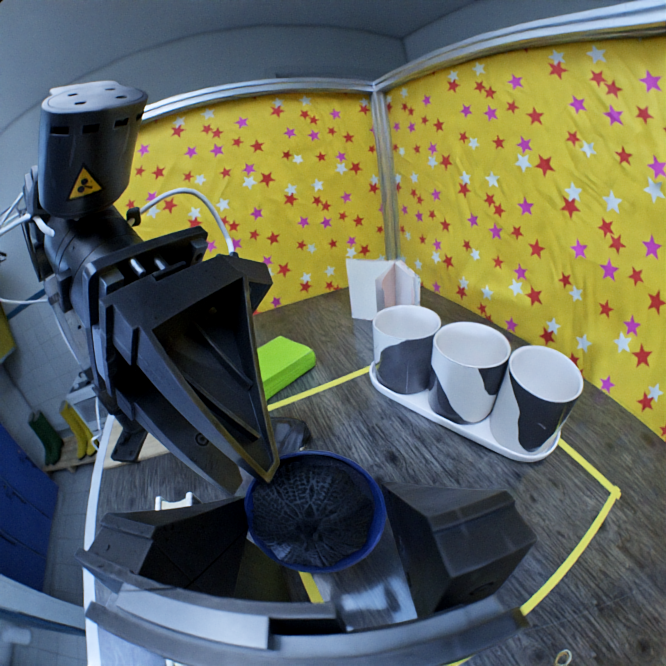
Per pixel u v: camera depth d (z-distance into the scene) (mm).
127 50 495
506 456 310
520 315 534
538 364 335
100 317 74
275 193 689
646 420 241
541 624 95
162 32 505
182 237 108
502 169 428
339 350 606
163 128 458
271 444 103
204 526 79
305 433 382
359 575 217
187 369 103
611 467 223
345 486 123
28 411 1083
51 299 230
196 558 64
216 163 578
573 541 168
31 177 77
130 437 397
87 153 58
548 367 324
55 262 88
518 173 398
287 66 1031
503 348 357
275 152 630
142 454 370
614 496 183
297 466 128
